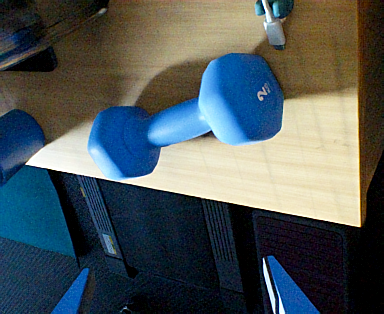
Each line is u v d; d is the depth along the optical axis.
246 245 1.912
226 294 1.877
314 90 0.415
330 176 0.453
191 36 0.444
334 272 1.483
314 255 1.485
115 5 0.465
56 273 2.778
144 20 0.459
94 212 2.013
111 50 0.497
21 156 0.593
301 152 0.454
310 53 0.399
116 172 0.482
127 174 0.484
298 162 0.462
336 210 0.470
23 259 2.880
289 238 1.495
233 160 0.498
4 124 0.592
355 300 1.619
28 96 0.599
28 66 0.556
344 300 1.530
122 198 1.883
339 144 0.431
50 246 2.631
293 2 0.383
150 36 0.465
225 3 0.411
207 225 1.730
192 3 0.425
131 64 0.494
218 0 0.412
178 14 0.438
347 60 0.387
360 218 0.462
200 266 1.878
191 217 1.752
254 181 0.500
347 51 0.384
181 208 1.752
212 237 1.749
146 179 0.577
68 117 0.584
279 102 0.410
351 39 0.377
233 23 0.417
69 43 0.519
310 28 0.388
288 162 0.467
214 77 0.389
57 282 2.831
